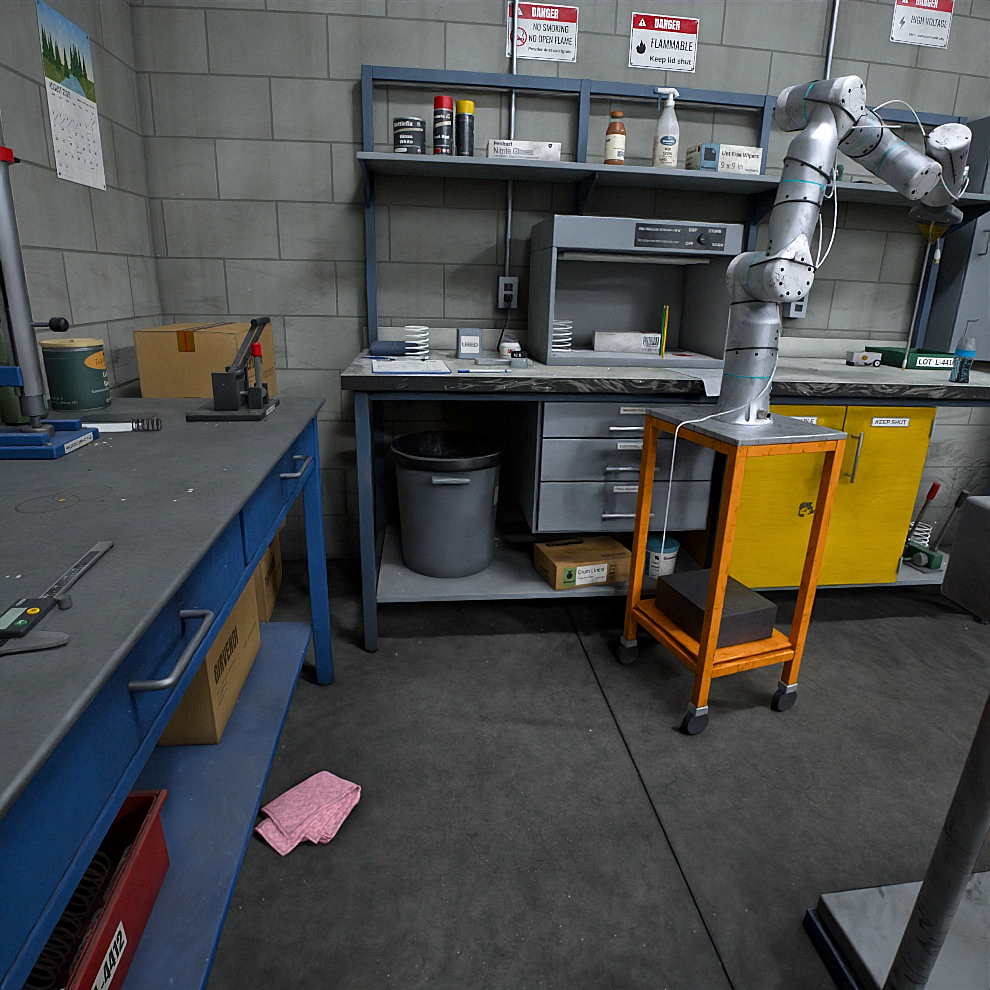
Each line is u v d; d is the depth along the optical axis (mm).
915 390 1947
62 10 1625
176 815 1150
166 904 979
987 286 2509
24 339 1047
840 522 2106
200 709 1303
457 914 1194
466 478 1988
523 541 2487
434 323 2465
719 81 2304
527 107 2262
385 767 1563
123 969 857
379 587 2079
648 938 1156
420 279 2408
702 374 1961
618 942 1147
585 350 2281
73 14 1680
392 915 1187
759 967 1104
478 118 2255
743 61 2291
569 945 1140
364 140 2174
